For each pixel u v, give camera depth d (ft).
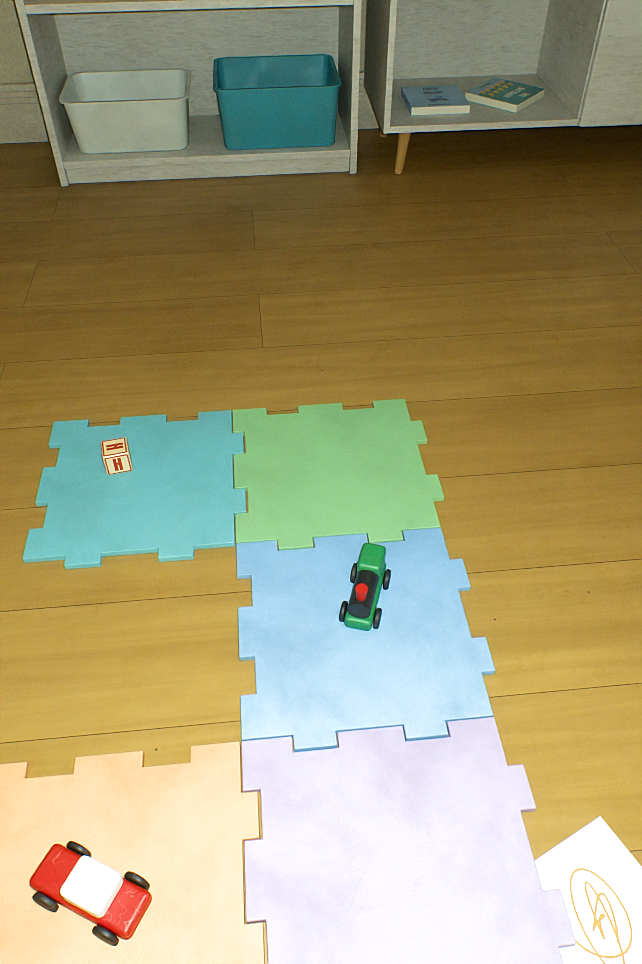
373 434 4.087
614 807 2.718
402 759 2.810
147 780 2.757
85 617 3.296
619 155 6.767
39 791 2.729
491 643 3.200
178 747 2.879
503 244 5.626
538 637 3.221
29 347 4.713
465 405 4.309
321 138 6.352
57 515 3.675
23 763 2.802
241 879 2.521
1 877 2.527
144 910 2.395
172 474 3.873
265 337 4.785
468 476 3.905
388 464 3.922
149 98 6.646
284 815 2.667
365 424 4.145
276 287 5.206
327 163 6.467
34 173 6.519
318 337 4.784
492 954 2.366
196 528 3.614
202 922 2.431
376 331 4.830
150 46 6.502
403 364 4.583
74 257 5.500
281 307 5.029
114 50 6.497
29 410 4.284
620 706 2.995
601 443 4.081
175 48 6.532
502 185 6.336
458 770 2.780
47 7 5.435
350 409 4.237
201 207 6.060
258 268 5.386
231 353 4.665
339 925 2.424
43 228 5.814
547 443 4.082
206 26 6.438
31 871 2.540
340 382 4.460
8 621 3.282
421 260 5.462
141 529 3.610
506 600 3.356
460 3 6.504
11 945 2.386
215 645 3.195
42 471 3.891
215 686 3.060
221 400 4.344
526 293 5.146
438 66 6.844
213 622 3.277
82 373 4.525
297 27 6.512
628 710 2.983
